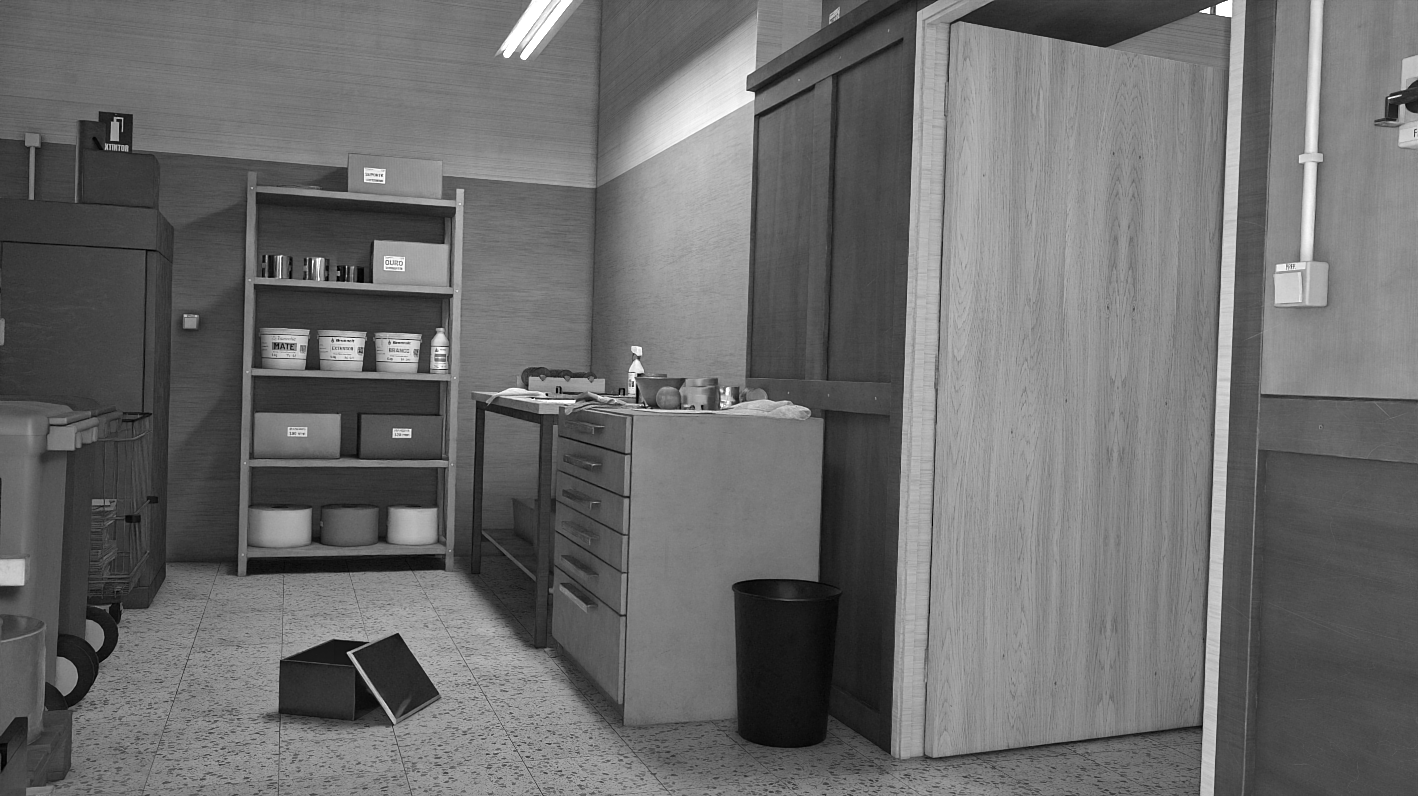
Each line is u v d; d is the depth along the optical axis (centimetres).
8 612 302.5
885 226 342.3
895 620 327.4
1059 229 336.1
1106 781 311.9
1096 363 343.0
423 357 635.7
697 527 352.3
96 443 479.2
